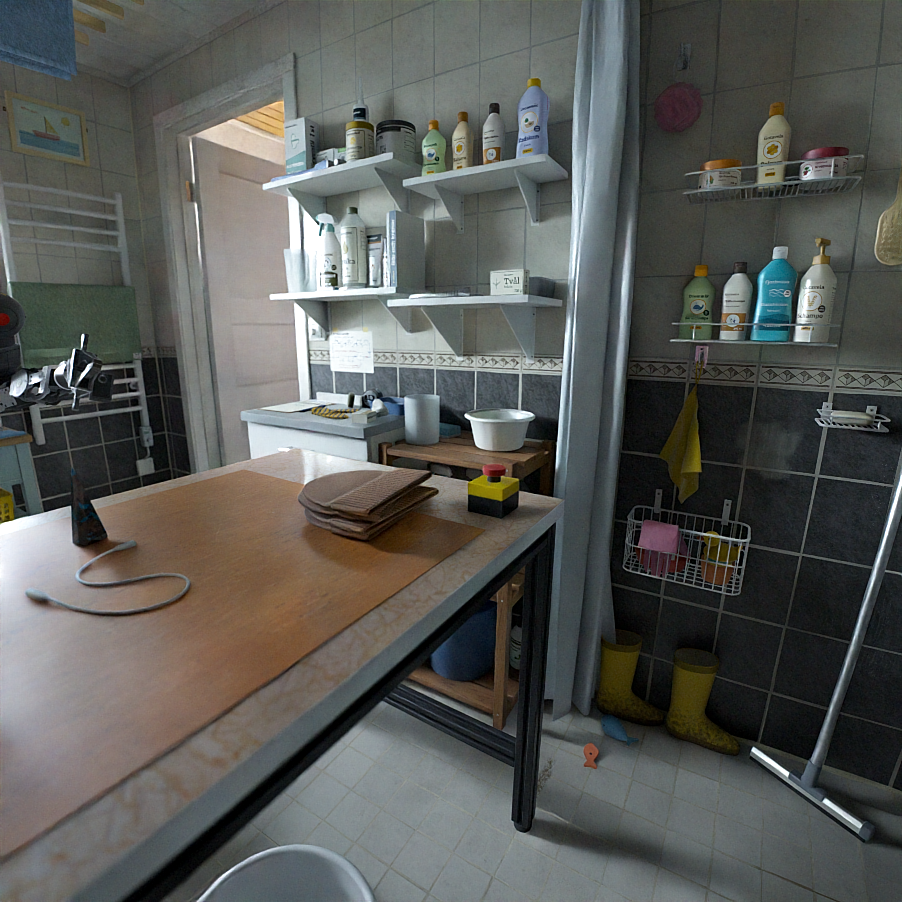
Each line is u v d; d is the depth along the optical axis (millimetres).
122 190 2244
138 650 477
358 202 1639
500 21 1272
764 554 1207
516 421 1294
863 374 1029
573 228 1138
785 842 1037
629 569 1403
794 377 1100
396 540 740
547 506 885
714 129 1079
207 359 2452
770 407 1138
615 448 1192
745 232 1091
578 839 1067
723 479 1224
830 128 969
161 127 2107
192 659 466
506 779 1224
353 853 1038
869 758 1161
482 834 1082
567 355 1190
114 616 534
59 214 2043
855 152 956
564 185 1280
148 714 395
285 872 784
